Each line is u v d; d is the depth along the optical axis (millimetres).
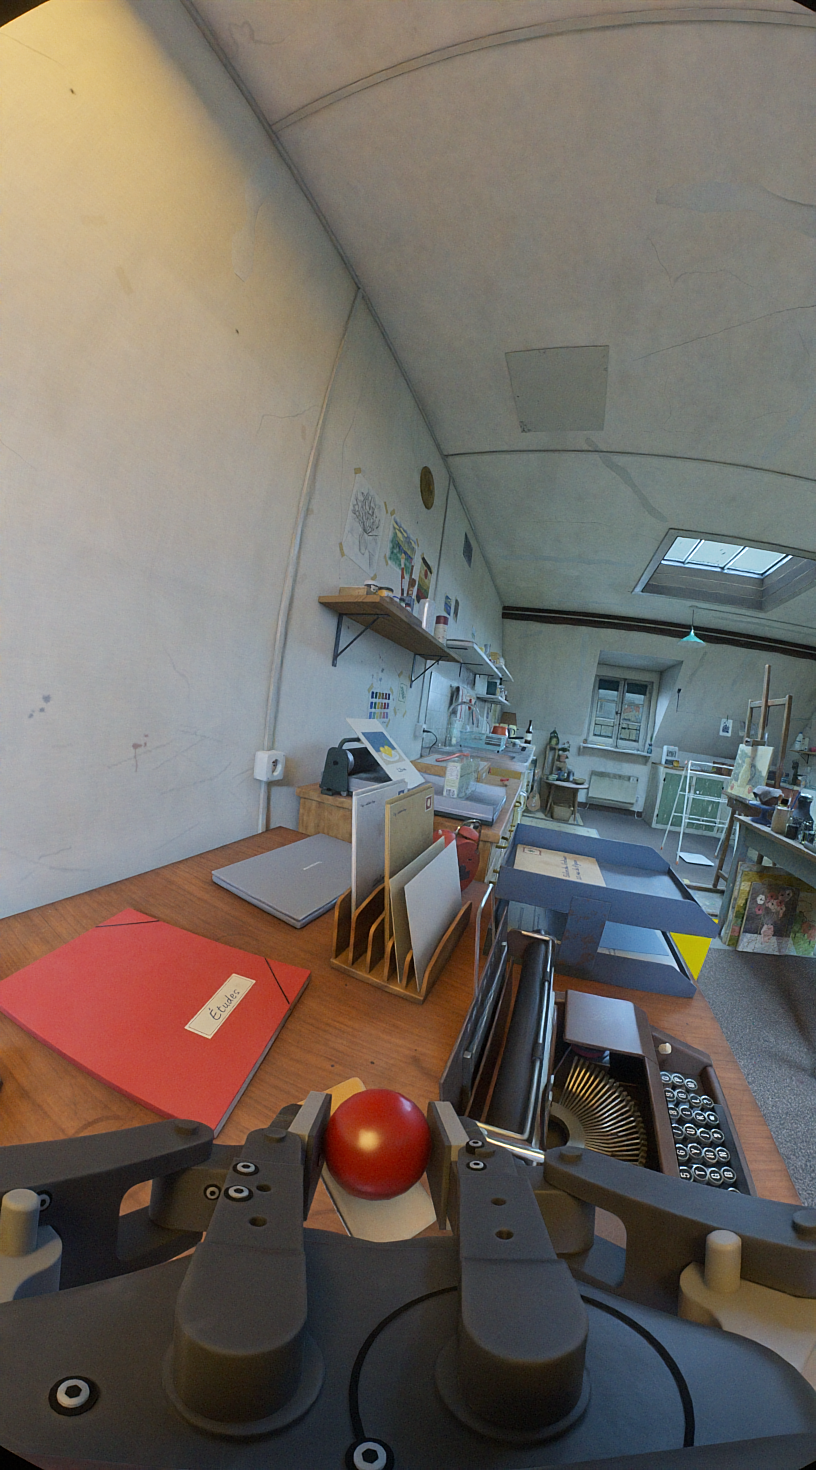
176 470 527
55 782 438
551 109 254
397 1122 73
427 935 466
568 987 460
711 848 3603
